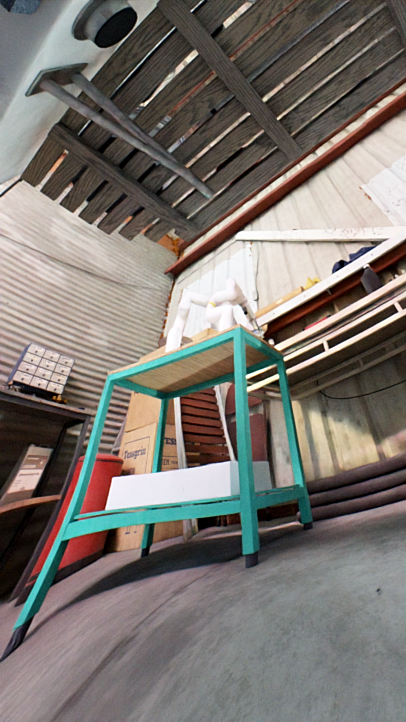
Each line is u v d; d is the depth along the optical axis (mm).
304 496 733
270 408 1656
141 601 432
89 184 615
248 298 2617
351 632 222
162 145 598
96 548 907
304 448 1344
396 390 1294
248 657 240
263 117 583
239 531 895
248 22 491
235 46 511
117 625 395
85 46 399
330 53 552
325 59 557
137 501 667
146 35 468
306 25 512
